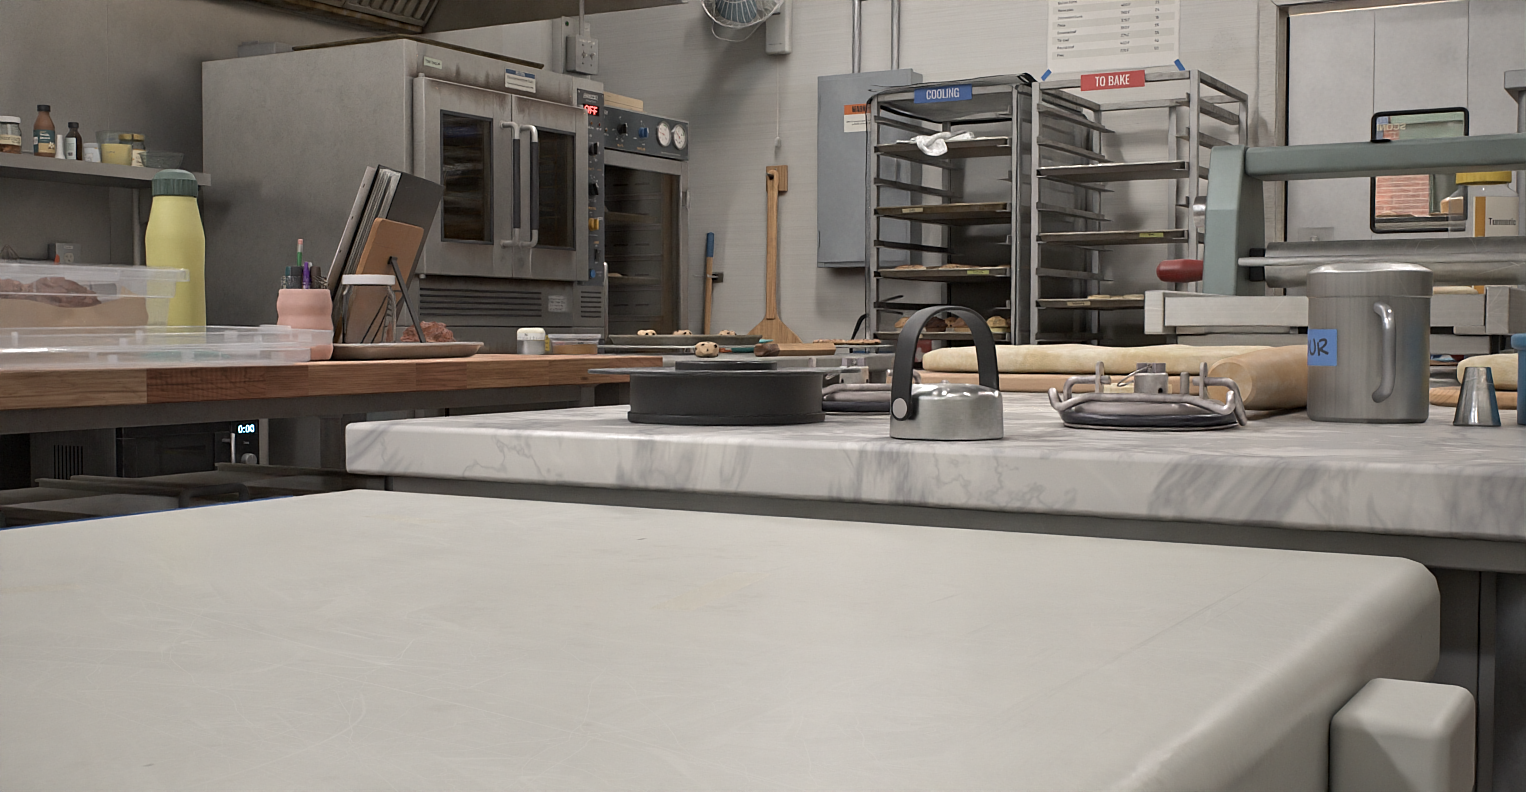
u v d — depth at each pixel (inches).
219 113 199.98
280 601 21.63
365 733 14.54
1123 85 198.71
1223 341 69.35
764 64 253.73
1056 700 15.87
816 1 248.91
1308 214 216.47
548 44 273.07
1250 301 66.96
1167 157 222.98
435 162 187.17
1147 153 224.33
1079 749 14.01
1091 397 36.86
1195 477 28.69
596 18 269.16
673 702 15.76
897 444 31.66
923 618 20.39
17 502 103.09
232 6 215.30
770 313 251.56
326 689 16.32
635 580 23.48
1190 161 195.09
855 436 33.92
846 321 248.02
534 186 199.08
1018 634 19.32
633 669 17.30
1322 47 214.95
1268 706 16.57
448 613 20.72
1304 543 28.56
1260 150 83.87
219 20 213.50
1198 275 91.27
